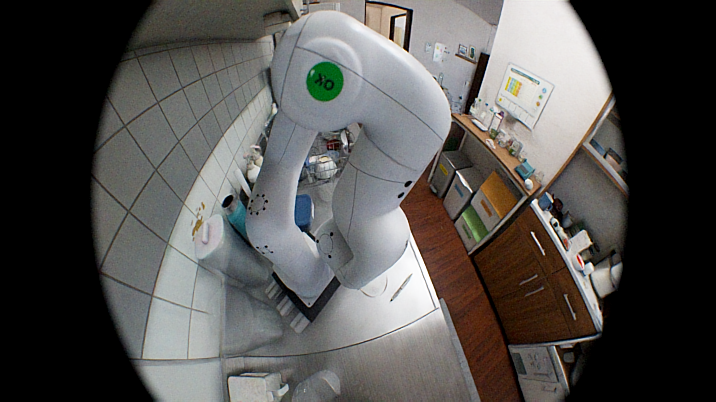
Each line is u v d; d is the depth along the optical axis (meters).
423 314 0.356
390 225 0.163
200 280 0.219
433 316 0.349
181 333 0.118
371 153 0.131
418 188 1.822
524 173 0.672
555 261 0.422
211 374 0.136
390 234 0.160
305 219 0.473
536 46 0.412
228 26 0.222
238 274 0.373
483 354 0.712
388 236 0.159
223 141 0.399
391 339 0.321
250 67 0.577
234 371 0.190
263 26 0.375
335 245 0.235
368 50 0.065
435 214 1.598
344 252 0.234
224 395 0.131
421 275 0.427
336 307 0.374
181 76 0.169
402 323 0.346
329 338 0.320
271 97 0.982
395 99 0.089
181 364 0.087
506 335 0.740
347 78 0.070
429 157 0.125
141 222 0.097
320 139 1.198
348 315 0.362
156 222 0.130
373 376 0.261
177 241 0.178
